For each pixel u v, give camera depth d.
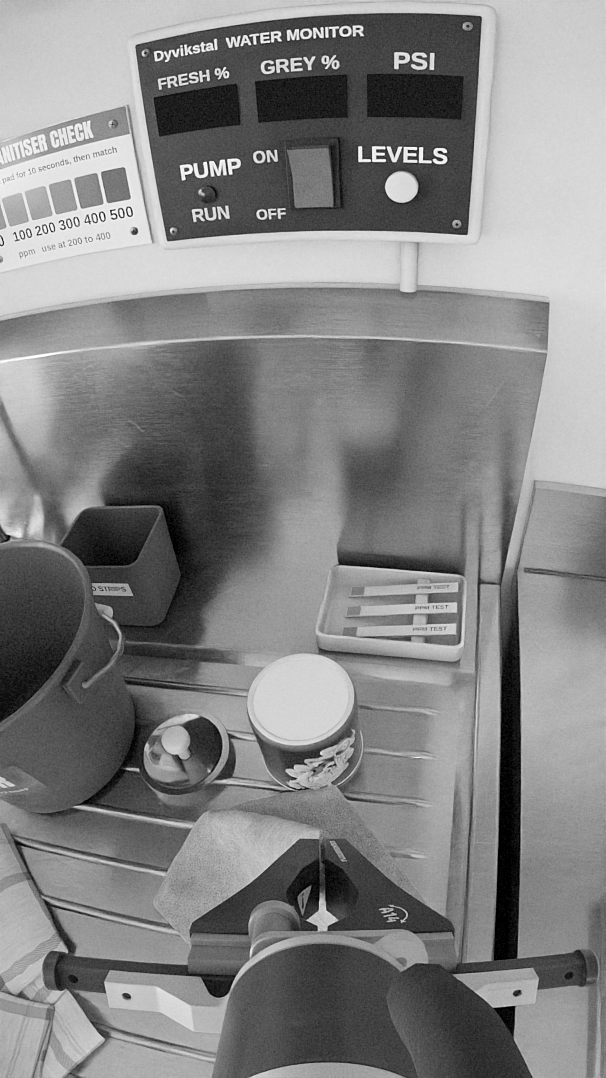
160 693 0.478
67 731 0.346
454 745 0.453
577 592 0.539
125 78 0.227
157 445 0.439
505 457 0.421
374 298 0.347
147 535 0.508
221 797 0.426
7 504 0.501
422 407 0.394
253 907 0.188
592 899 0.378
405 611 0.501
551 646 0.502
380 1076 0.100
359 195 0.274
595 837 0.404
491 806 0.412
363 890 0.205
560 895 0.380
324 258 0.340
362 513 0.484
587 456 0.452
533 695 0.473
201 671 0.491
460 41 0.192
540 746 0.446
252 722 0.379
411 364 0.366
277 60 0.205
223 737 0.442
